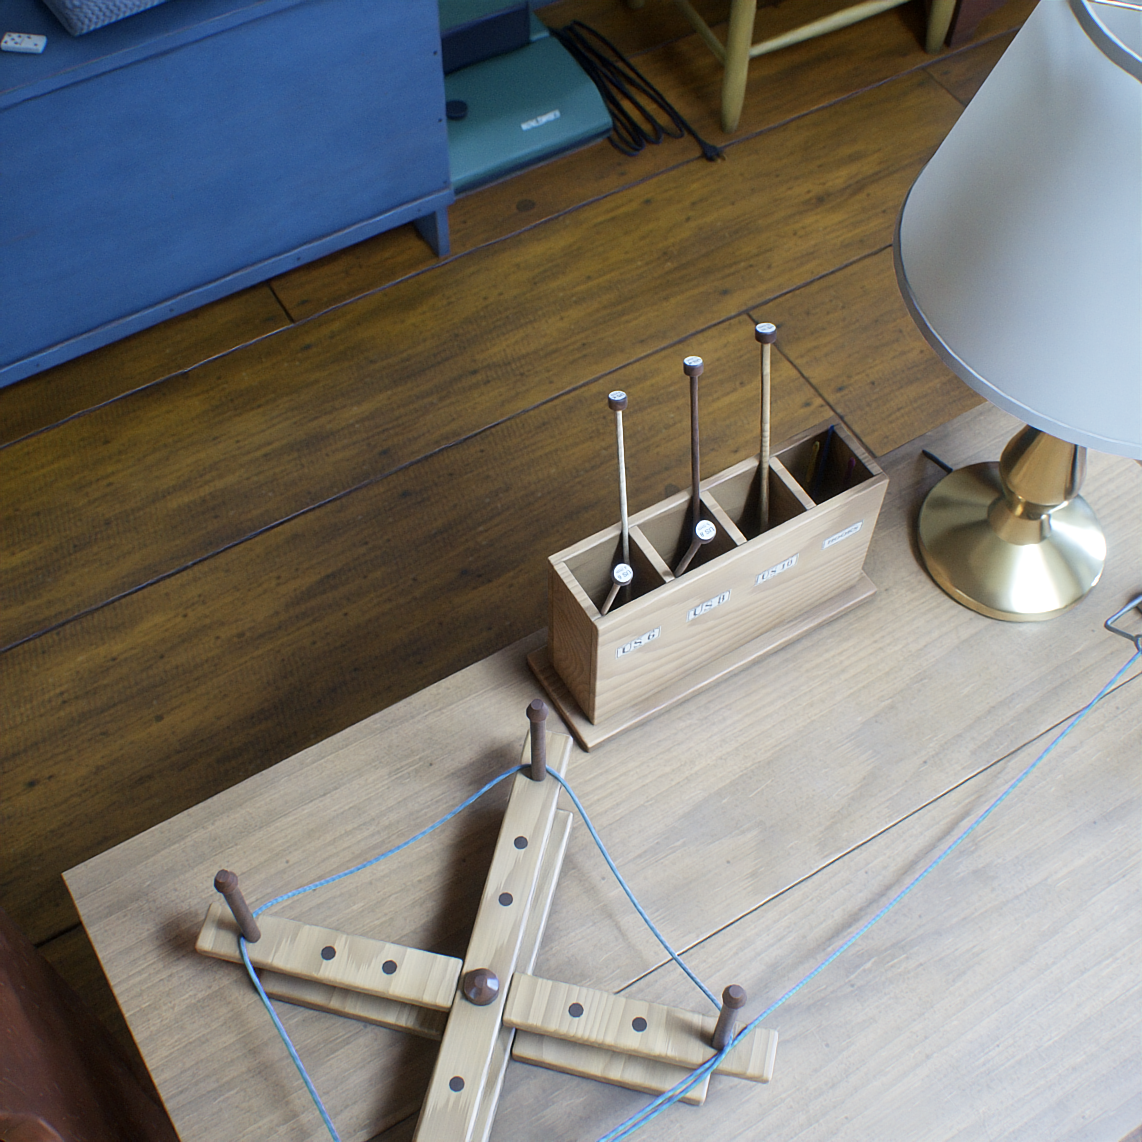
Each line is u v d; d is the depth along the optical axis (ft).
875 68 8.629
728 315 7.531
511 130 7.914
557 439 7.071
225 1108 3.086
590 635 3.243
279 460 6.970
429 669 6.371
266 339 7.387
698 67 8.598
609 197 7.986
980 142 2.775
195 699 6.269
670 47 8.696
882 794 3.511
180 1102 3.090
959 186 2.835
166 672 6.338
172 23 5.767
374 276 7.634
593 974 3.260
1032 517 3.703
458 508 6.838
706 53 8.671
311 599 6.553
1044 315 2.715
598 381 7.276
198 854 3.395
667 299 7.581
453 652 6.419
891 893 3.376
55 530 6.729
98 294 6.574
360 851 3.408
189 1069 3.128
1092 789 3.528
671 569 3.592
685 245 7.794
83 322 6.646
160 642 6.419
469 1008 3.004
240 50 6.030
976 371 2.871
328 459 6.979
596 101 8.071
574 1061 3.097
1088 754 3.579
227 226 6.687
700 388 7.260
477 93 7.989
